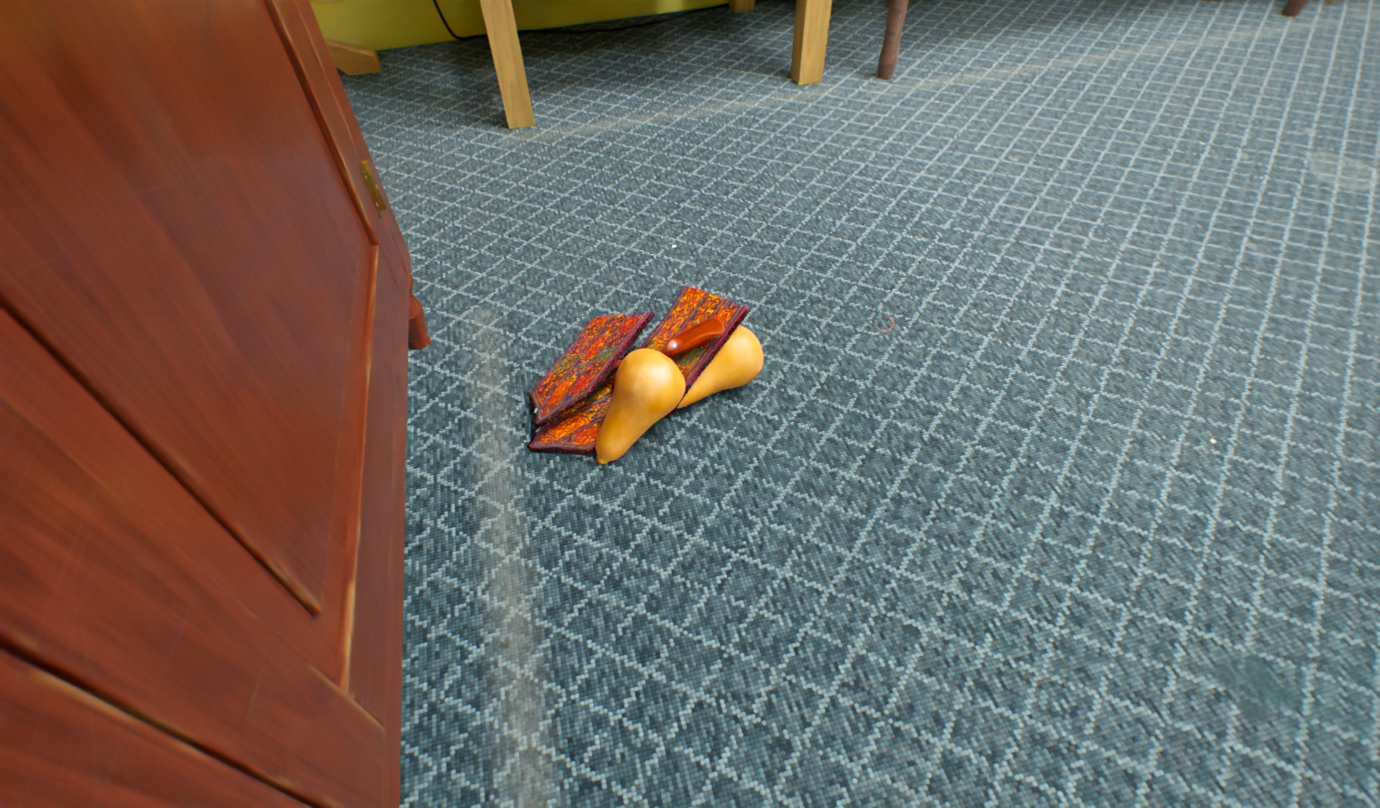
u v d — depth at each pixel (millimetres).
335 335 451
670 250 905
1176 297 808
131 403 232
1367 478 630
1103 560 584
